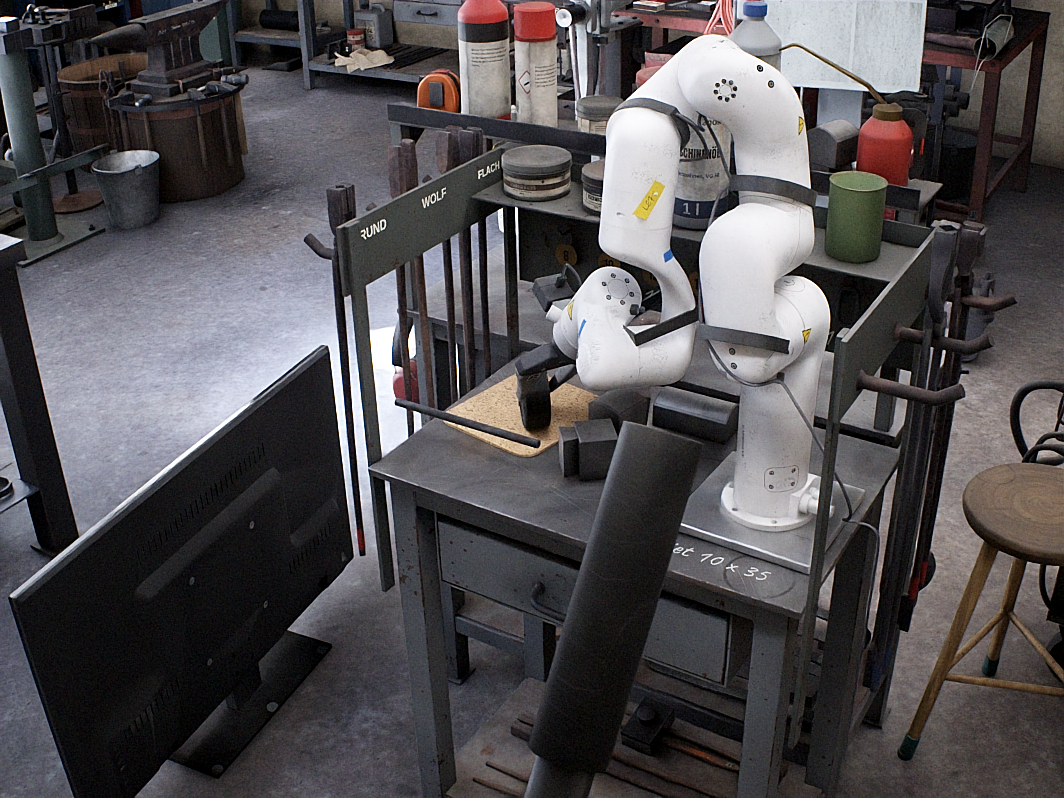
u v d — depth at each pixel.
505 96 1.937
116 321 4.214
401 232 1.678
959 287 1.496
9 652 2.666
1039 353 3.845
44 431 2.867
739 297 1.355
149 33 5.013
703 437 1.774
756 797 1.627
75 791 2.078
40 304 4.368
